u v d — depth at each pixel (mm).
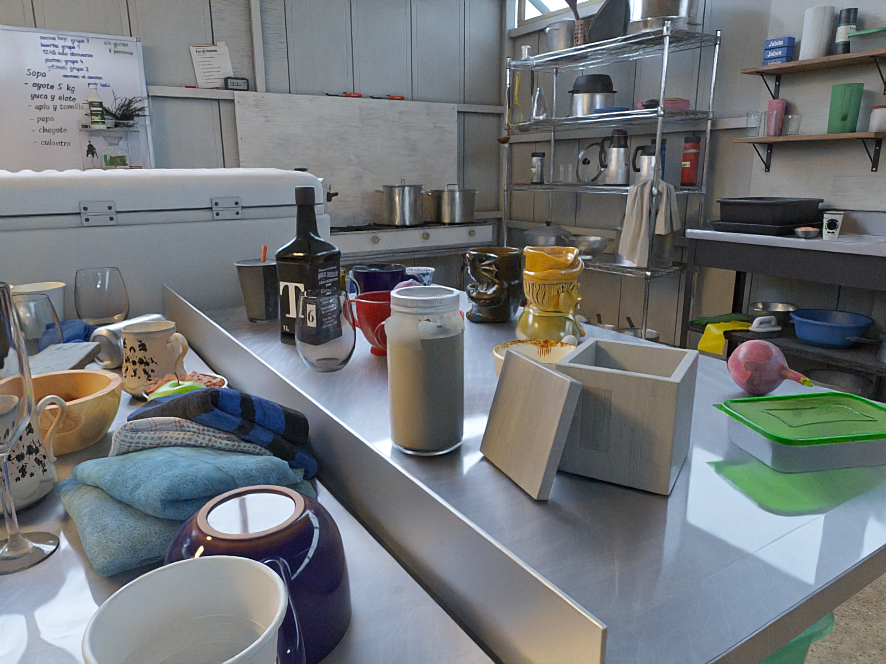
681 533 522
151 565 486
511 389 634
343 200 4235
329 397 844
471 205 4224
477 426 744
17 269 1206
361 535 523
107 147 3432
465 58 4579
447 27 4450
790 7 2983
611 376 580
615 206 4122
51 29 3190
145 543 462
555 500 576
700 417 766
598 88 3633
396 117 4316
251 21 3722
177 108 3634
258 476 505
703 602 437
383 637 409
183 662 307
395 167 4391
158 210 1356
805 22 2821
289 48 3900
